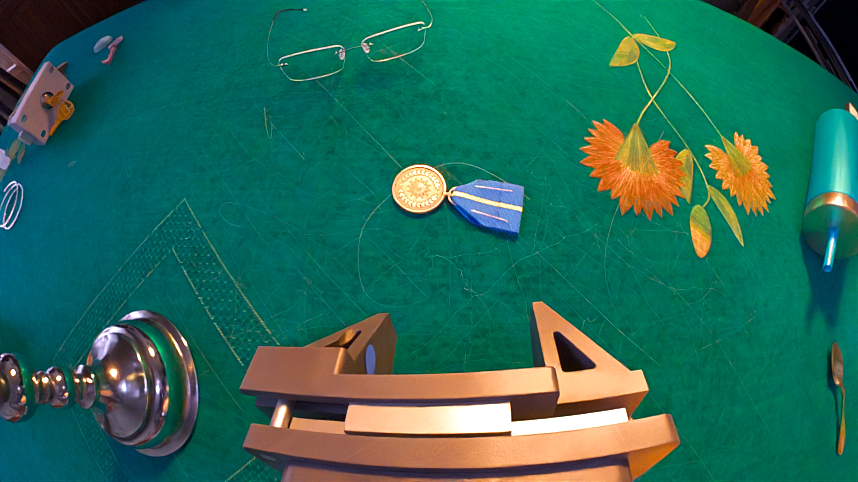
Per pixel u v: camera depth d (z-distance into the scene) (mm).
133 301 206
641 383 87
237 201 225
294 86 253
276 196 225
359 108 243
